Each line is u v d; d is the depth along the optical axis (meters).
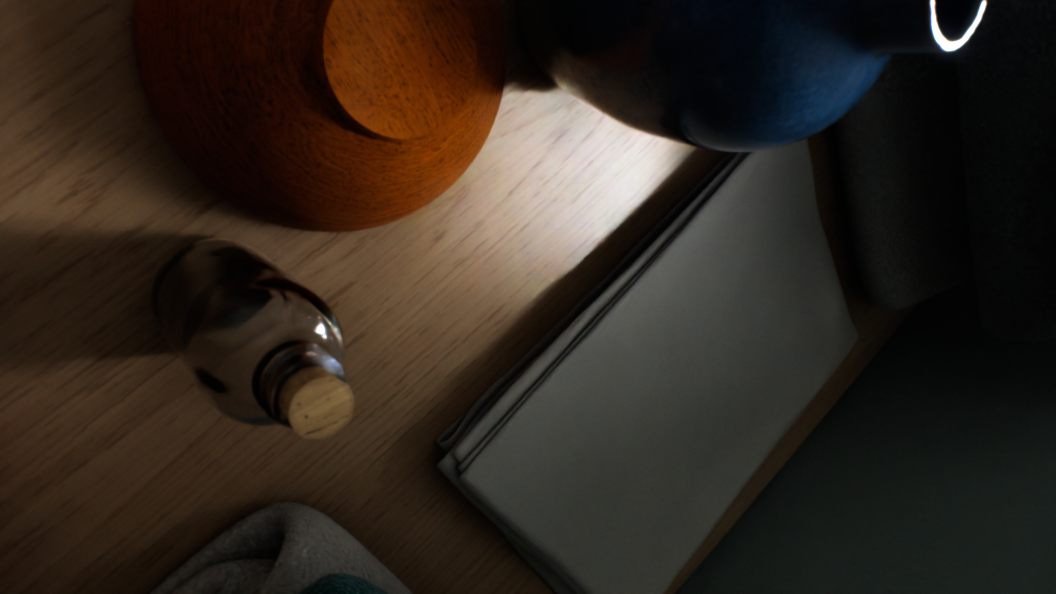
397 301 0.284
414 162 0.222
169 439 0.248
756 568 0.470
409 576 0.327
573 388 0.331
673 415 0.379
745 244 0.374
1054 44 0.298
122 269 0.225
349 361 0.279
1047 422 0.456
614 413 0.352
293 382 0.164
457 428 0.317
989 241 0.375
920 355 0.533
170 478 0.252
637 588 0.401
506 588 0.366
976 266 0.398
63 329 0.220
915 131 0.394
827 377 0.450
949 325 0.541
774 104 0.205
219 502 0.265
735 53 0.195
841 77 0.204
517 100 0.290
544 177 0.308
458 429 0.311
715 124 0.217
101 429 0.234
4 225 0.204
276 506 0.267
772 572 0.463
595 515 0.365
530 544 0.343
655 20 0.202
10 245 0.206
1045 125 0.322
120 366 0.232
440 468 0.302
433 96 0.210
